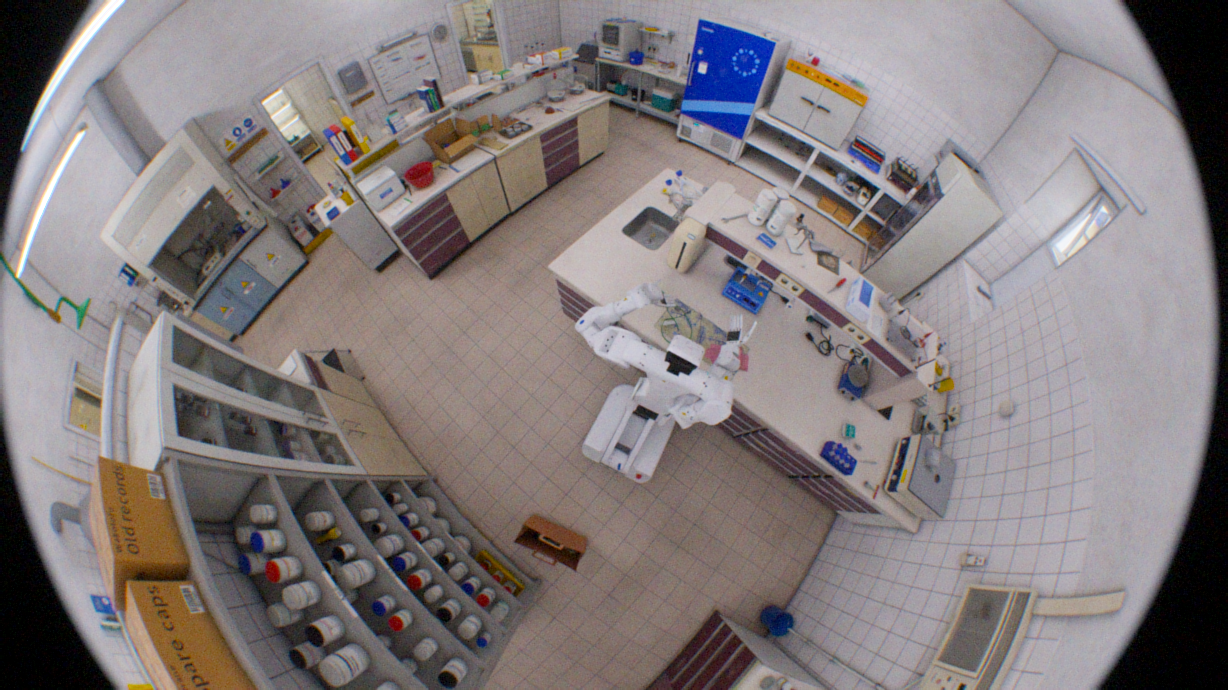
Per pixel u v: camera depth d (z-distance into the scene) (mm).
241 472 585
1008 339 1103
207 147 1312
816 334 1735
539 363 2551
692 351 1004
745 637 1278
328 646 457
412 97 3405
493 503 2023
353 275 2954
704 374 1078
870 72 2248
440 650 730
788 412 1509
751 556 1857
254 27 1041
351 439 1475
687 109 3649
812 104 2635
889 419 1457
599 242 2009
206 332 905
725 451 2244
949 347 1737
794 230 1526
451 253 2869
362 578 764
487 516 1975
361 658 448
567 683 1381
